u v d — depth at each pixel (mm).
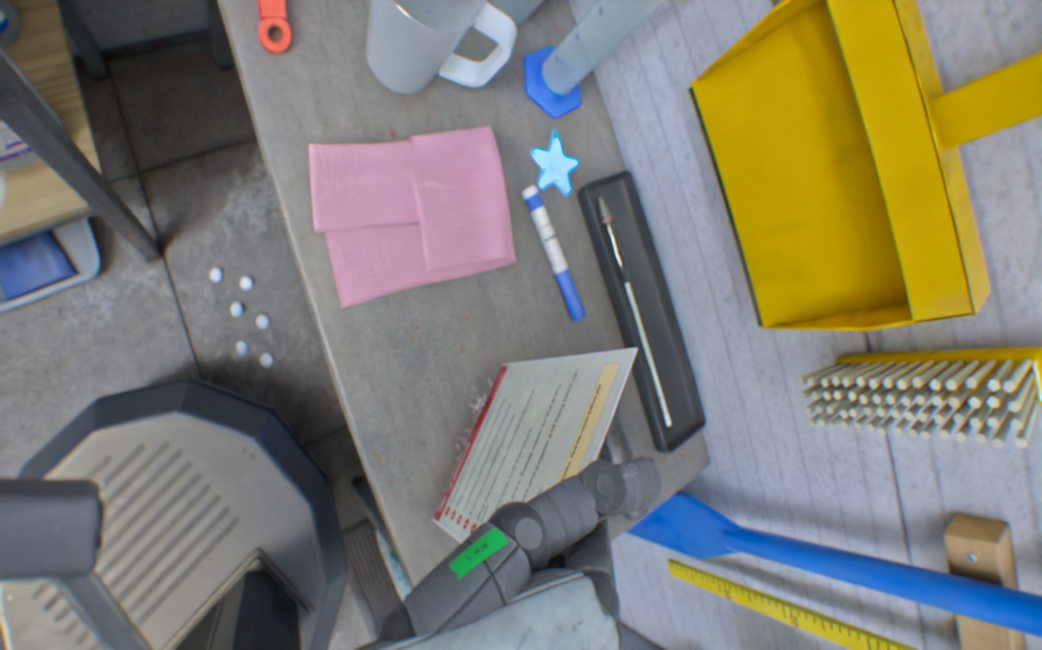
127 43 919
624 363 325
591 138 585
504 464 403
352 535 1079
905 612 442
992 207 302
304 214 447
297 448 870
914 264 303
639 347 587
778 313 446
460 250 504
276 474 798
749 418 559
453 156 493
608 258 555
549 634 164
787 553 485
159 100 976
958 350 334
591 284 569
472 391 502
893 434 411
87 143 644
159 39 953
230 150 1032
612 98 592
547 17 573
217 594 739
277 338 1052
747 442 572
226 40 946
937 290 295
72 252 891
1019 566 343
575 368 379
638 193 580
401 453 469
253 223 1045
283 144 442
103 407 734
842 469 467
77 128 640
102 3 804
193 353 982
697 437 622
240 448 778
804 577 547
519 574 179
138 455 713
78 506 106
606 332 573
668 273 607
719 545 581
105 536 686
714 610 718
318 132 456
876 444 428
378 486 458
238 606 625
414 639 158
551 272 549
